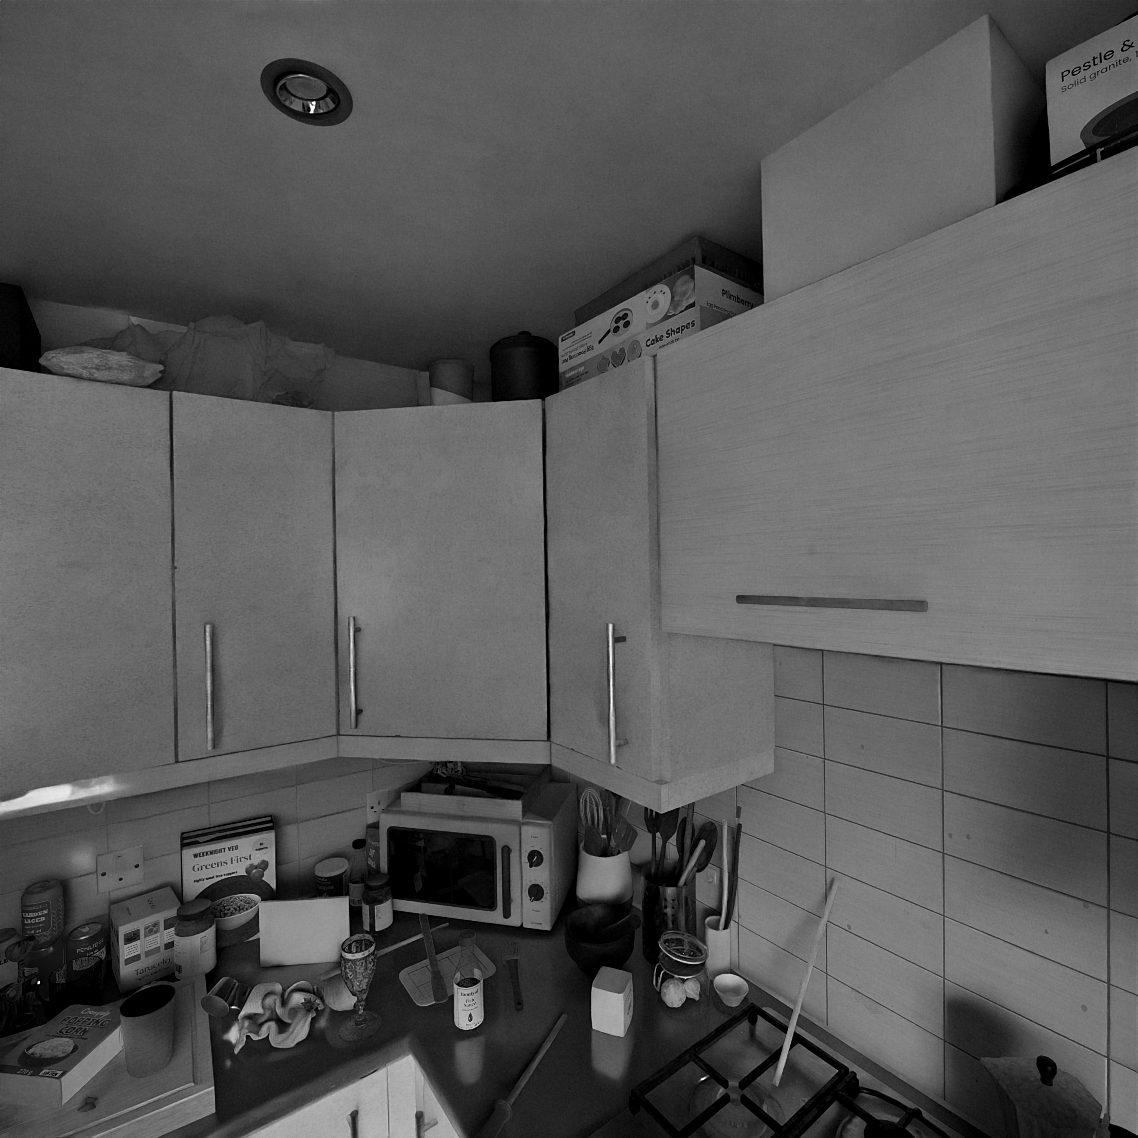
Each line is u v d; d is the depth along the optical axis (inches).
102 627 41.48
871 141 28.99
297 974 49.29
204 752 45.35
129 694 42.45
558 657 47.27
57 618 39.88
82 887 50.46
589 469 43.75
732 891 47.16
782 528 30.77
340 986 44.43
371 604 50.83
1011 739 33.33
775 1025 40.96
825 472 28.80
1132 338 19.74
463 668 49.61
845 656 41.17
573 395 45.22
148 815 53.37
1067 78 22.45
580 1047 41.30
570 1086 38.13
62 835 49.75
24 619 38.77
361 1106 41.10
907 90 27.58
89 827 50.83
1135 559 19.78
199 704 45.20
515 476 48.94
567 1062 40.03
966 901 35.17
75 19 24.45
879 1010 39.42
